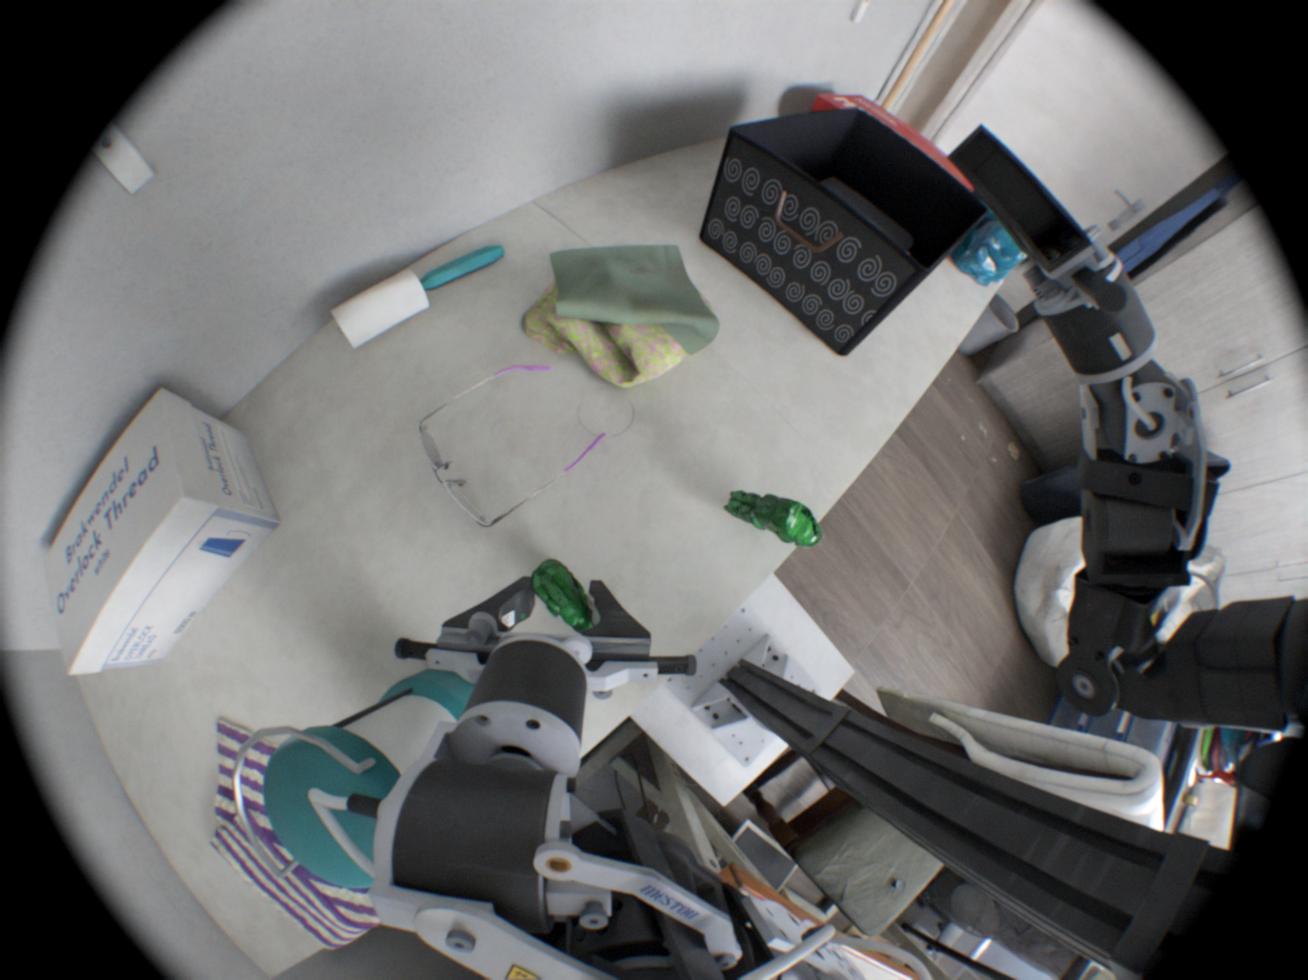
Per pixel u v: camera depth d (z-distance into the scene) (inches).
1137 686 5.50
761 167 11.76
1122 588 6.17
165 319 6.99
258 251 8.59
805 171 17.66
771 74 16.49
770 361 16.26
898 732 9.65
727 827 38.30
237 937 6.48
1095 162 24.48
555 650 6.81
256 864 7.86
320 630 11.29
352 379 13.34
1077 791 11.28
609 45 10.45
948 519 51.49
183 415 8.15
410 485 12.94
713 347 15.96
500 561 12.93
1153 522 5.12
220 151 4.81
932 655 46.58
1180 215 17.80
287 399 12.69
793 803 39.90
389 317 12.81
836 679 25.19
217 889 7.10
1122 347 4.34
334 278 12.28
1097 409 5.83
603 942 3.37
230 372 10.98
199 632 10.05
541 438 14.03
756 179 12.36
